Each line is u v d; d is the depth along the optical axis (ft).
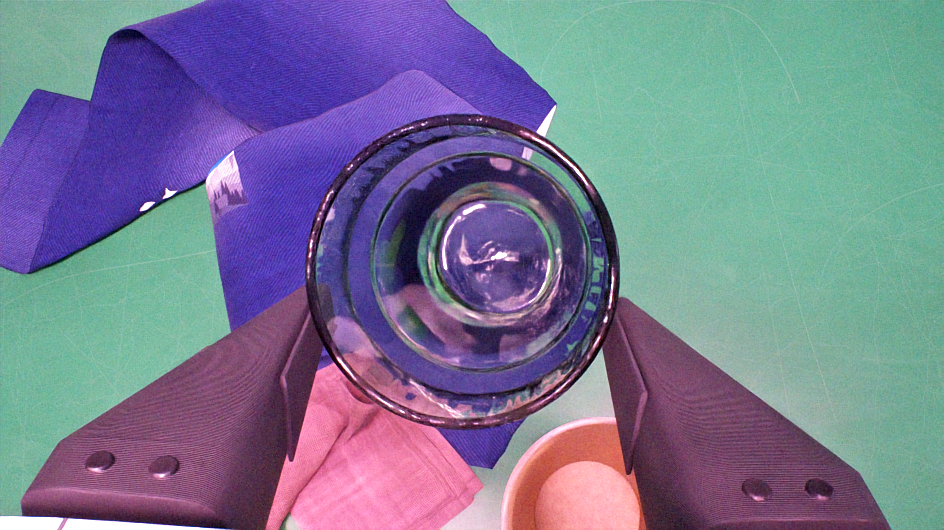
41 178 1.698
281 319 0.525
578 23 1.724
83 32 1.835
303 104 1.687
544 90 1.667
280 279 1.451
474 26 1.743
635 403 0.479
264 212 1.494
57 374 1.552
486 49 1.708
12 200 1.686
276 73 1.685
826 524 0.357
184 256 1.615
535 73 1.690
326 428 1.413
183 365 0.461
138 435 0.388
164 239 1.632
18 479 1.486
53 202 1.630
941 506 1.333
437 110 1.599
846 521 0.356
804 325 1.465
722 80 1.650
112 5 1.854
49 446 1.504
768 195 1.557
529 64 1.699
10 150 1.730
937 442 1.371
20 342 1.582
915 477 1.355
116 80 1.726
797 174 1.567
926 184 1.537
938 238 1.498
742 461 0.392
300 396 0.507
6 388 1.551
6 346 1.582
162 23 1.614
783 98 1.625
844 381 1.424
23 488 1.479
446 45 1.720
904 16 1.670
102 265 1.624
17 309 1.608
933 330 1.439
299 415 0.506
